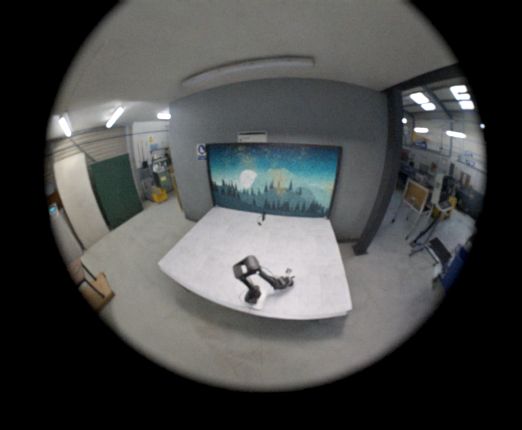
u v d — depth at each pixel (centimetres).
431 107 254.5
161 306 56.0
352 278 110.4
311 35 53.4
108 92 49.1
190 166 208.7
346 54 64.8
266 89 148.7
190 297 88.6
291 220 164.6
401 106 83.6
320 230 139.7
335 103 134.6
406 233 142.4
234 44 68.1
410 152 306.9
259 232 142.9
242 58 92.1
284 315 48.6
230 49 74.6
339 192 164.6
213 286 70.0
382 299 53.3
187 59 74.1
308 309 50.6
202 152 194.5
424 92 210.0
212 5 23.5
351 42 47.1
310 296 61.7
